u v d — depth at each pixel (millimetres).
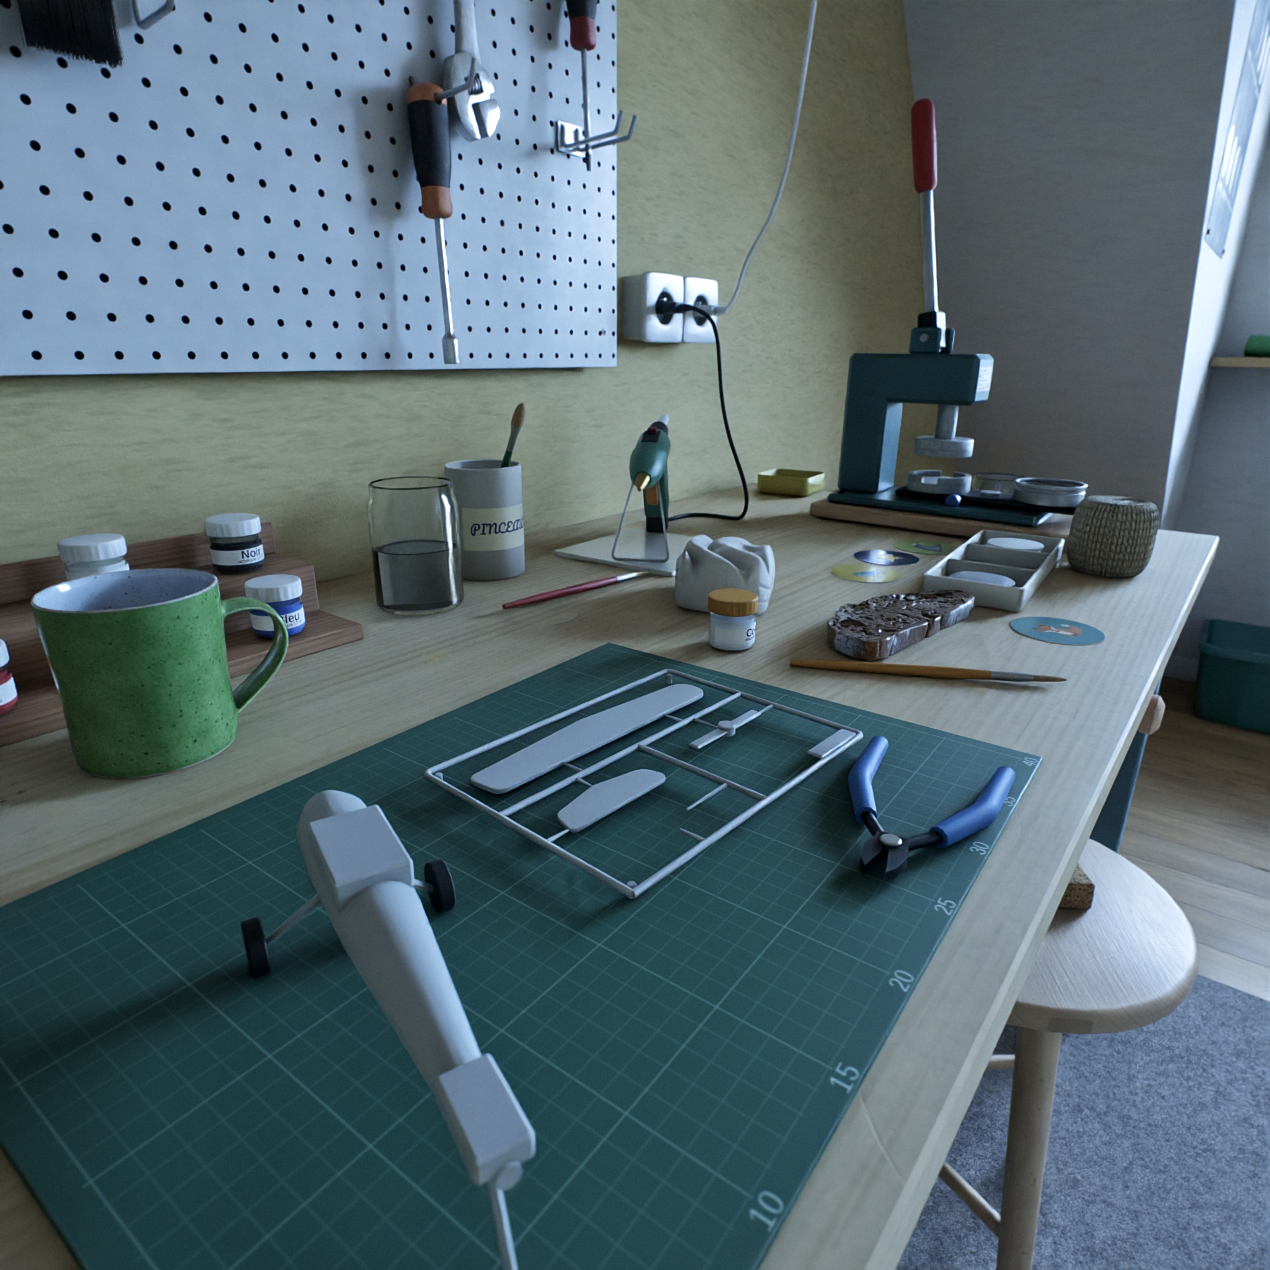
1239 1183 985
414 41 706
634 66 953
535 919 311
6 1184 214
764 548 707
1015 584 759
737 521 1056
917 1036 263
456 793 384
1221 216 1648
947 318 1886
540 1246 197
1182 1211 952
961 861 348
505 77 788
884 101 1459
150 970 284
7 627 485
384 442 795
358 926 235
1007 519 941
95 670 391
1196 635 2468
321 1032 258
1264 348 2073
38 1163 216
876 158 1482
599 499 1070
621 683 531
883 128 1478
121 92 549
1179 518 2417
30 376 562
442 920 310
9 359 532
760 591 663
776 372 1362
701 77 1051
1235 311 2215
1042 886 337
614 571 812
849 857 350
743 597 592
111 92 545
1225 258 1902
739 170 1159
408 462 822
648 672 550
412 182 734
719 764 428
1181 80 1327
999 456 2130
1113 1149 1026
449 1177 214
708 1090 239
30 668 499
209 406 659
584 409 1011
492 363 850
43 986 276
